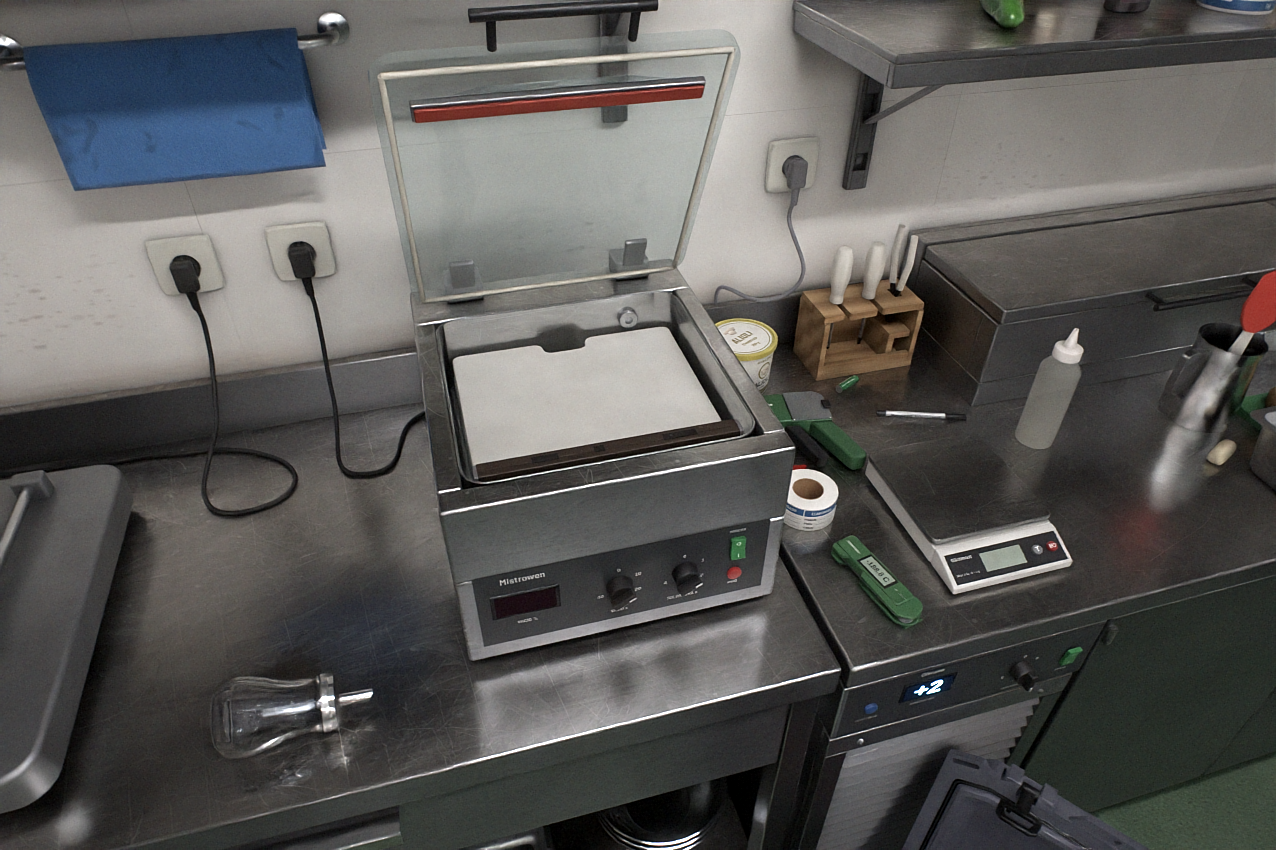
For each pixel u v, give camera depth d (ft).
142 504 3.995
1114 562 3.728
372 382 4.477
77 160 3.258
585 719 3.112
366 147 3.805
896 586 3.523
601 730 3.082
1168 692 4.395
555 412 3.405
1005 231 4.907
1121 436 4.425
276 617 3.474
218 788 2.894
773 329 5.033
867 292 4.693
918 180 4.741
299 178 3.807
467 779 3.034
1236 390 4.283
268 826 2.874
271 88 3.298
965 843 4.140
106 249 3.763
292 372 4.309
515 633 3.190
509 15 2.483
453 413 3.675
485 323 3.696
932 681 3.544
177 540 3.813
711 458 2.932
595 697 3.186
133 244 3.783
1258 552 3.776
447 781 3.006
